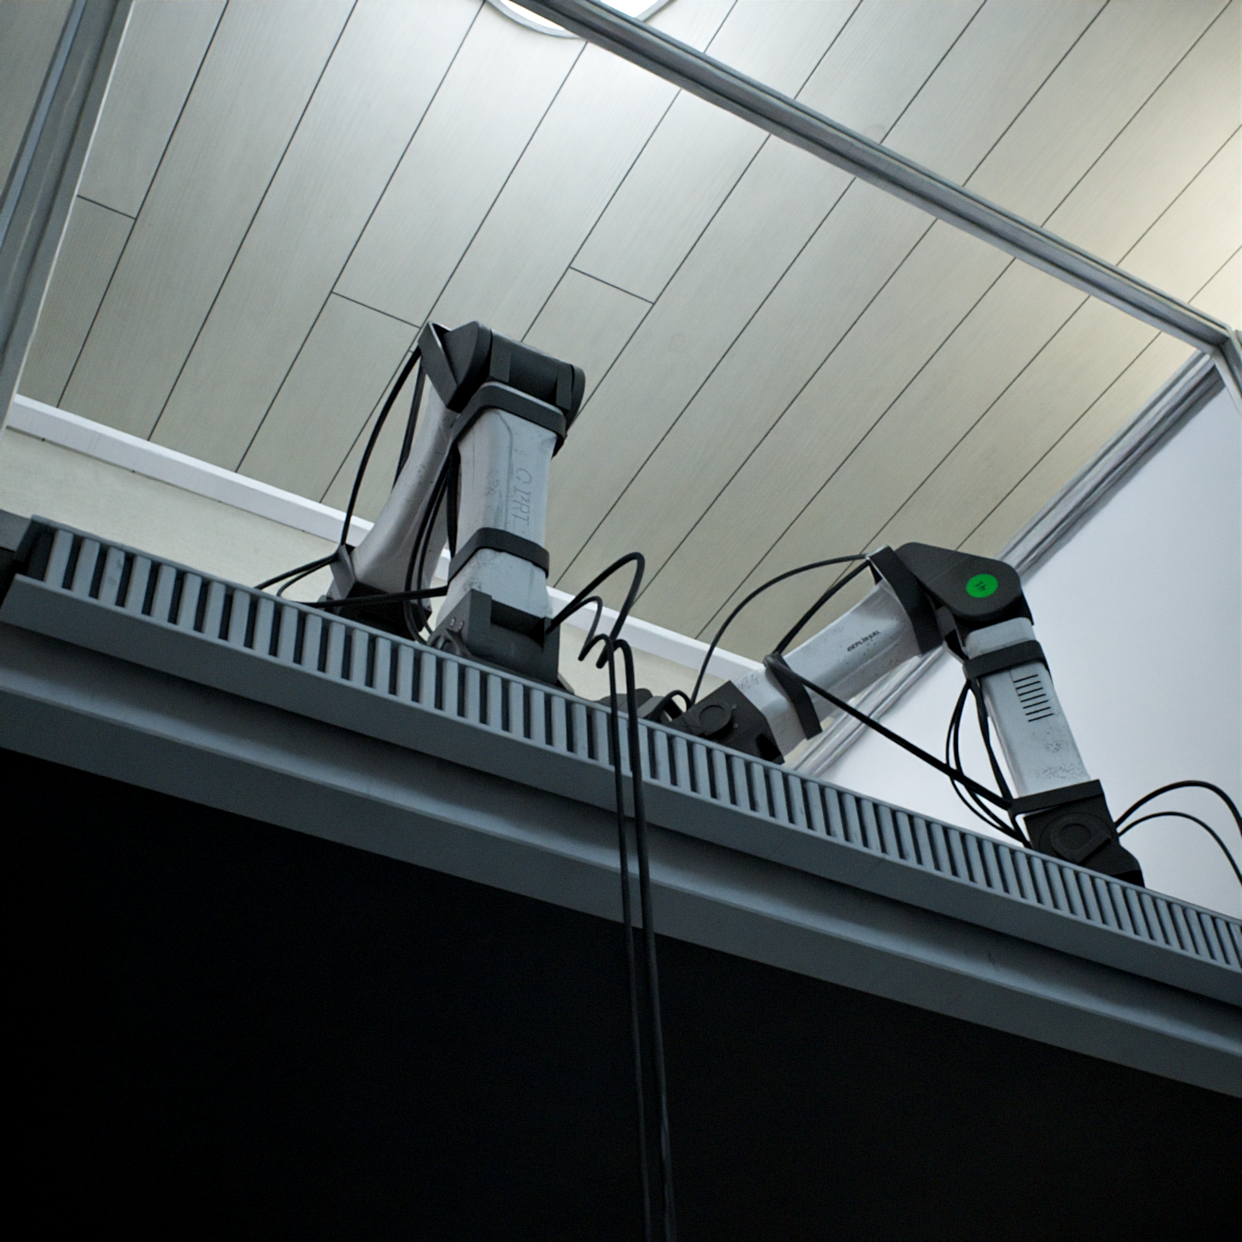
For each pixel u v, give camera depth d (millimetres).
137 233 2394
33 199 1008
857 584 2960
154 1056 1108
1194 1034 1080
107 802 922
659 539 2861
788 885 977
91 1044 1094
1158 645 1878
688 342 2575
